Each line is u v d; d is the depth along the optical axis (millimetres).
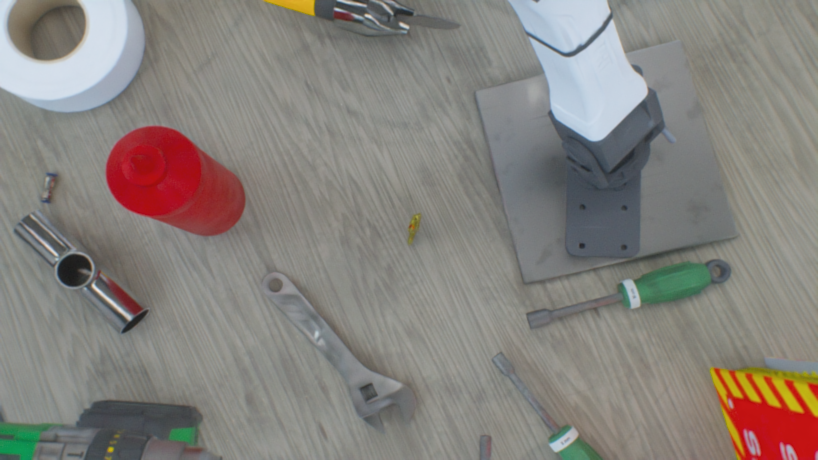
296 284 949
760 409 798
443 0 976
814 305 921
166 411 901
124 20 935
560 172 934
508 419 922
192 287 954
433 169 955
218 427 936
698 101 937
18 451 717
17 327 958
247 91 975
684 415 914
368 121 965
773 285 925
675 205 924
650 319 927
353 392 920
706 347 921
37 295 961
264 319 946
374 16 927
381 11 929
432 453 922
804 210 932
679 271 902
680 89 937
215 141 971
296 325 936
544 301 934
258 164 965
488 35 969
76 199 971
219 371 942
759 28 955
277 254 953
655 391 918
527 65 963
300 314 938
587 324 929
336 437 929
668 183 927
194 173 775
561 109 781
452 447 922
